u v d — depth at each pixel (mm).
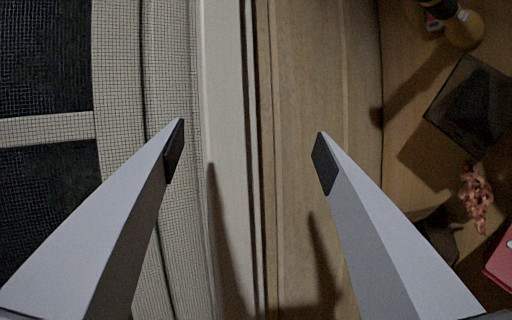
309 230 295
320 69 279
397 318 54
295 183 273
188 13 192
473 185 236
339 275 351
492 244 232
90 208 62
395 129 342
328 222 314
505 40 205
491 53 221
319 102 282
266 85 239
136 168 81
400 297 55
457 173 274
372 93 345
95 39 179
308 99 272
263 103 239
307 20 261
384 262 64
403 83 322
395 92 334
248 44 195
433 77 285
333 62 291
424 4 166
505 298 222
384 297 61
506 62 209
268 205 255
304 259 296
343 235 92
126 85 199
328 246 321
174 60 190
